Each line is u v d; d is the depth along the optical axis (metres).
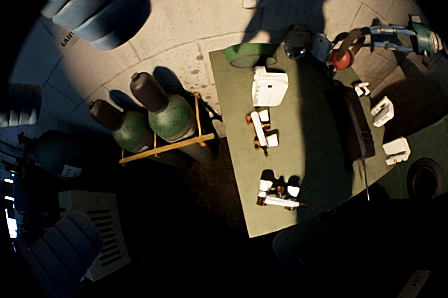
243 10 0.279
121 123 0.449
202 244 1.094
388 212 0.352
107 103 0.356
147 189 0.825
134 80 0.301
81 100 0.349
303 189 0.285
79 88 0.291
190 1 0.217
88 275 0.195
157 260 0.634
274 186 0.291
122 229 0.571
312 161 0.299
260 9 0.277
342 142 0.296
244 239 1.093
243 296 0.914
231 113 0.339
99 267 0.278
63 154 0.297
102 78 0.332
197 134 0.684
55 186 0.447
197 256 1.062
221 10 0.270
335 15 0.249
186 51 0.397
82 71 0.241
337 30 0.319
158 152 0.569
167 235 1.004
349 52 0.295
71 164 0.351
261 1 0.230
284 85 0.256
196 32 0.332
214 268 1.024
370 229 0.470
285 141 0.315
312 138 0.313
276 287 0.924
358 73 0.596
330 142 0.308
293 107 0.336
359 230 0.989
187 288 0.953
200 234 1.120
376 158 0.286
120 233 0.539
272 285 0.936
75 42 0.126
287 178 0.294
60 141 0.281
